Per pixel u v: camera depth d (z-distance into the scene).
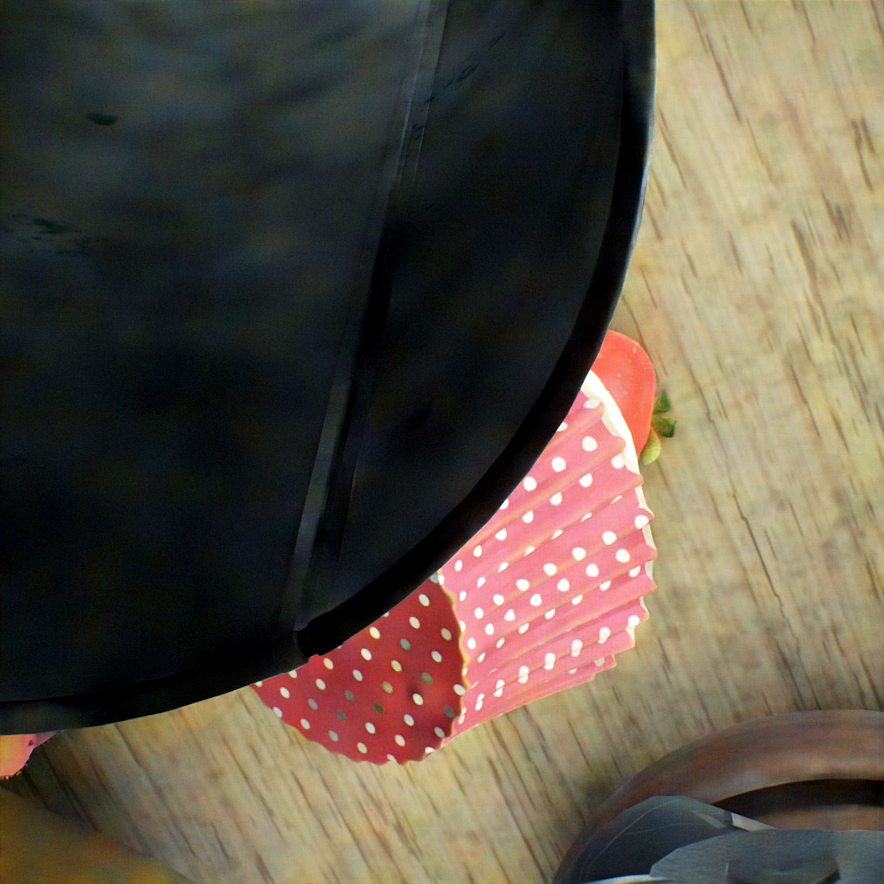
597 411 0.326
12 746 0.258
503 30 0.242
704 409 0.381
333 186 0.239
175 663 0.169
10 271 0.229
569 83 0.197
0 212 0.239
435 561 0.159
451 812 0.429
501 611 0.319
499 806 0.427
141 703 0.168
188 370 0.212
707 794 0.390
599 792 0.424
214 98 0.271
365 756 0.339
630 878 0.136
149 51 0.282
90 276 0.231
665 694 0.412
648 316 0.373
